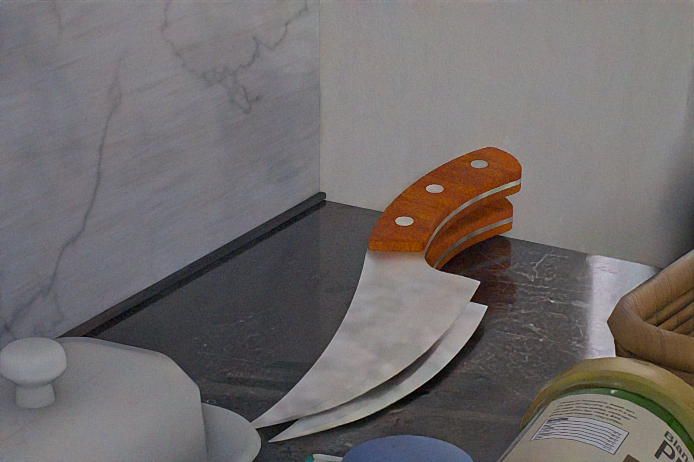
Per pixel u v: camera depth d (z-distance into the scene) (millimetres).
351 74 975
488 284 827
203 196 840
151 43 780
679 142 1510
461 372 736
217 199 851
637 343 622
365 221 907
